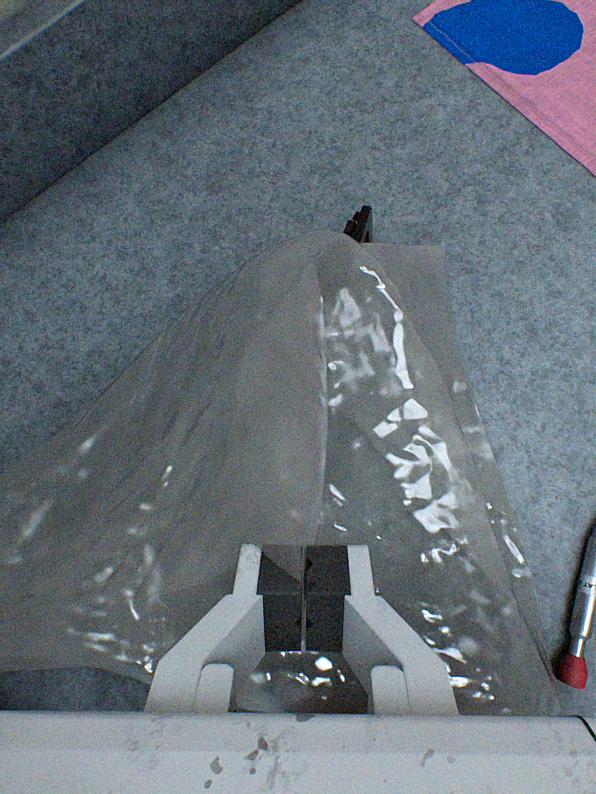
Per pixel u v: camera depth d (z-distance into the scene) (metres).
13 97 0.280
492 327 0.284
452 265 0.295
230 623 0.102
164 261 0.315
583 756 0.073
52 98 0.294
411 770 0.071
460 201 0.304
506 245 0.294
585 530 0.256
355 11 0.343
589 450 0.264
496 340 0.282
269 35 0.346
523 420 0.271
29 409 0.302
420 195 0.307
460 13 0.333
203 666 0.095
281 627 0.114
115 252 0.320
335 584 0.112
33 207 0.335
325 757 0.072
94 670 0.265
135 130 0.340
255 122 0.332
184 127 0.336
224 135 0.332
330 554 0.120
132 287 0.314
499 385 0.276
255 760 0.072
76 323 0.312
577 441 0.266
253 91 0.337
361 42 0.337
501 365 0.279
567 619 0.247
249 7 0.329
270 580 0.113
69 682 0.265
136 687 0.261
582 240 0.290
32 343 0.312
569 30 0.321
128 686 0.261
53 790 0.068
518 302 0.286
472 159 0.309
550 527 0.258
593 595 0.239
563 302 0.283
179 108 0.340
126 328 0.308
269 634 0.115
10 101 0.280
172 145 0.334
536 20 0.326
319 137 0.324
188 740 0.074
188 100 0.341
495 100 0.317
